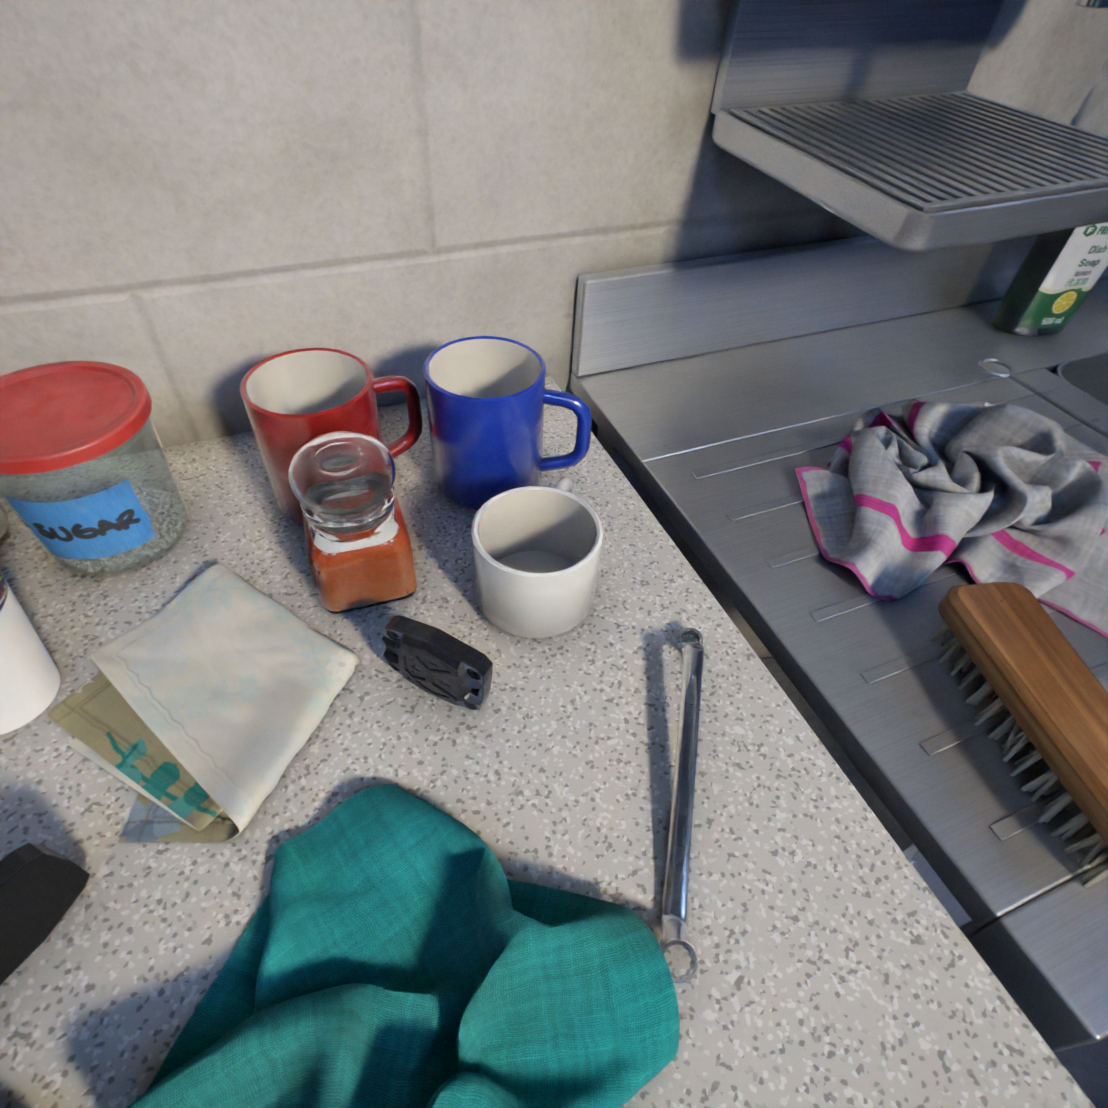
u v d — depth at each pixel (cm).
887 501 47.4
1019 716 36.0
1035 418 49.3
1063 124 50.5
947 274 71.5
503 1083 26.0
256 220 44.5
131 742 35.6
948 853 34.1
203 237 43.9
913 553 47.2
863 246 64.4
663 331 62.1
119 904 30.6
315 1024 25.4
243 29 37.9
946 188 40.1
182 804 33.5
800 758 37.2
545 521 44.1
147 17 36.2
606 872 32.6
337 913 30.3
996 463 47.1
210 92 39.2
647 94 48.6
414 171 46.1
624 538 48.2
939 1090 27.6
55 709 36.9
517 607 39.3
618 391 60.9
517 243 52.4
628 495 51.4
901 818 36.6
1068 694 35.7
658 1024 27.0
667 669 40.8
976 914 33.4
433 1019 27.1
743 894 32.2
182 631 40.2
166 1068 26.7
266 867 32.0
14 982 28.5
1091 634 44.3
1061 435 48.3
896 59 53.0
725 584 47.3
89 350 45.9
